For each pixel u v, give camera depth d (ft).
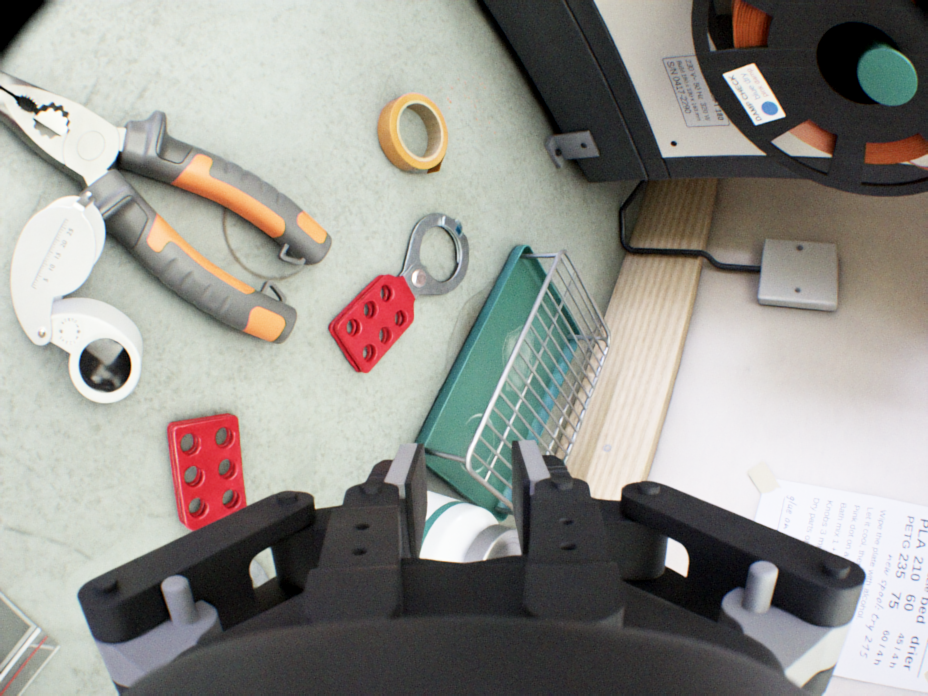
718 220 1.857
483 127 1.188
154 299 0.662
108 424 0.625
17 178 0.443
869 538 1.088
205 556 0.270
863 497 1.146
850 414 1.278
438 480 1.230
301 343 0.891
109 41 0.485
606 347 1.524
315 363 0.921
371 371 1.030
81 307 0.517
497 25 1.166
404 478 0.415
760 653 0.183
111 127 0.502
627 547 0.356
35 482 0.532
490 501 1.397
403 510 0.393
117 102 0.534
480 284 1.261
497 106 1.218
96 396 0.559
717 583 0.284
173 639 0.224
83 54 0.460
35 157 0.456
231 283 0.693
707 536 0.290
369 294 0.960
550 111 1.337
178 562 0.260
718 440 1.470
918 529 1.019
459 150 1.135
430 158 1.014
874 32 0.560
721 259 1.766
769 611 0.242
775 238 1.685
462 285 1.210
